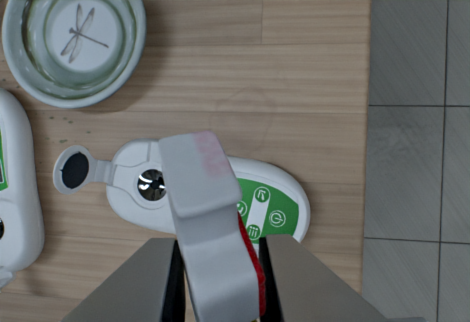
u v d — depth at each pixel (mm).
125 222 284
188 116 276
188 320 277
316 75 263
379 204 1088
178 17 277
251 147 270
